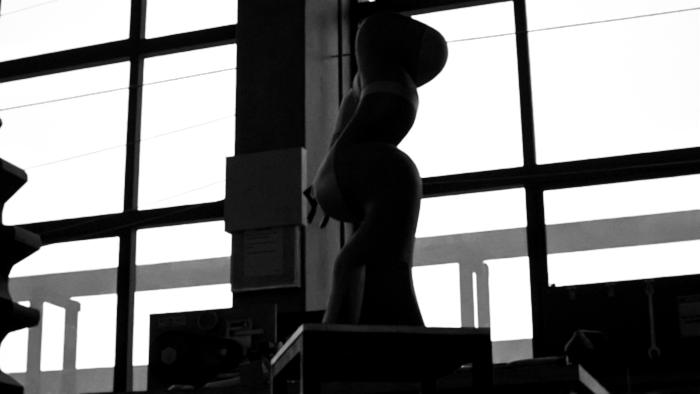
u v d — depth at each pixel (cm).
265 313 384.3
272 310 383.8
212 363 385.8
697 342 583.7
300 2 628.7
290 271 584.0
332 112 652.7
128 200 722.1
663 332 590.6
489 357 231.0
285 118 613.1
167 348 385.8
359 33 279.7
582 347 567.8
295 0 630.0
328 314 247.0
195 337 386.2
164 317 395.9
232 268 594.6
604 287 606.5
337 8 680.8
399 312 239.0
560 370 283.6
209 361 386.3
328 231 626.0
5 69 780.6
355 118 265.5
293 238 588.1
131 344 700.9
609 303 603.5
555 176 637.9
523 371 286.5
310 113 618.4
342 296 245.7
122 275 709.7
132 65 747.6
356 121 264.7
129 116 738.0
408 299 240.1
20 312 156.5
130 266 710.0
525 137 649.7
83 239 728.0
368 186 250.9
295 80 617.1
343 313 244.4
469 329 231.8
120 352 696.4
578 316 607.0
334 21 673.0
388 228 248.3
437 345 229.8
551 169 639.7
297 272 582.5
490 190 653.3
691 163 615.3
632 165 625.5
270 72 623.3
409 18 280.7
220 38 730.7
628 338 595.6
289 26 626.9
